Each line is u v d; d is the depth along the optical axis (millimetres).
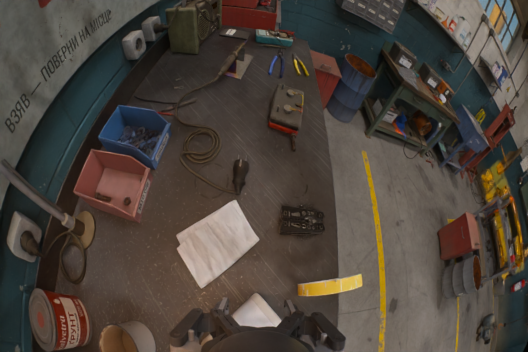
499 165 1409
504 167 1219
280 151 474
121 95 464
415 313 959
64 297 174
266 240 361
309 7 1403
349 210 1416
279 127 498
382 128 1765
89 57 298
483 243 789
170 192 384
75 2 170
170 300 278
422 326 881
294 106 509
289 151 478
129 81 488
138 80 538
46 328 96
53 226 234
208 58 661
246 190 410
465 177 1995
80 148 325
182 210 368
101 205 292
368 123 2028
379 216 1416
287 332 107
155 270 300
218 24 792
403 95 1366
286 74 660
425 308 967
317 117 560
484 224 856
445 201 1616
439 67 1351
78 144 322
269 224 379
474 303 835
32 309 95
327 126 1868
